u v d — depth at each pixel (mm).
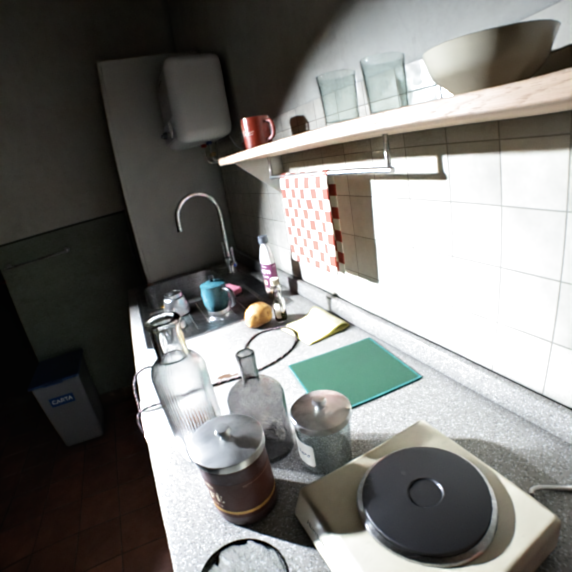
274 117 1058
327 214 785
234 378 788
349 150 771
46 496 1504
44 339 1984
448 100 309
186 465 554
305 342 897
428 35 487
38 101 1680
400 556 305
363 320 892
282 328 996
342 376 726
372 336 866
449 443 434
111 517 1366
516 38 268
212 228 1785
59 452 1814
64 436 1828
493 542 298
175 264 1745
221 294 1151
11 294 1843
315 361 801
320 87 798
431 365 692
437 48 313
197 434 446
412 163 614
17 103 1636
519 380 516
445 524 318
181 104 1226
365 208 785
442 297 643
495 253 507
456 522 317
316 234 864
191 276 1722
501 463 436
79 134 1824
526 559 282
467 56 294
